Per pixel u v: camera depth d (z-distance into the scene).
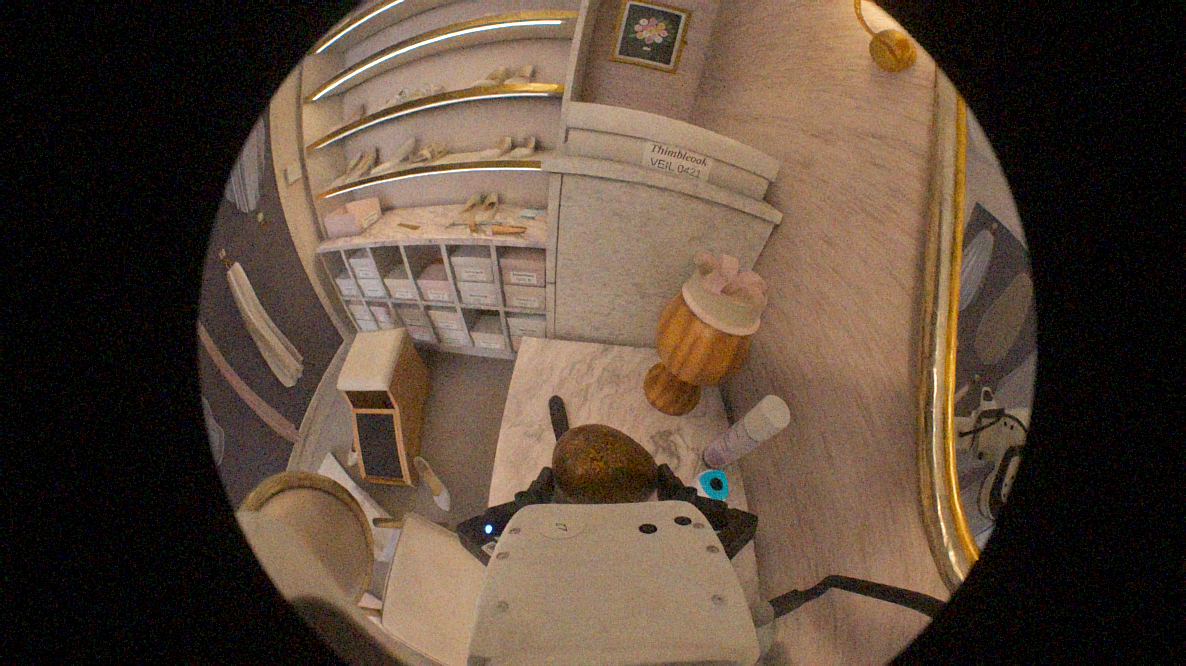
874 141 0.153
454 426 1.051
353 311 1.007
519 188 0.993
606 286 0.478
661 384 0.491
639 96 0.743
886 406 0.178
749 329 0.313
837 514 0.201
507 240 0.818
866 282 0.218
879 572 0.099
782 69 0.266
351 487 0.591
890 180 0.151
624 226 0.390
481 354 1.344
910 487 0.116
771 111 0.345
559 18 0.342
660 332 0.375
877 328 0.202
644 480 0.170
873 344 0.207
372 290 0.928
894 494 0.133
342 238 0.709
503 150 0.754
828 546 0.192
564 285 0.472
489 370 1.306
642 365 0.545
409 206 0.947
